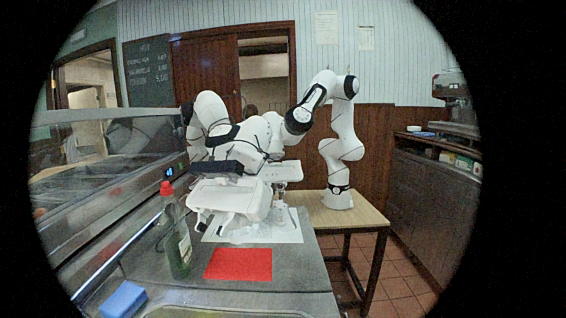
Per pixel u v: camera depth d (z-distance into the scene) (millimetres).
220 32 1587
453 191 1048
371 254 1668
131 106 1862
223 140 488
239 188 401
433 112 1628
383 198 1889
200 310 416
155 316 413
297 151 1846
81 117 314
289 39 1595
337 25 1529
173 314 428
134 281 485
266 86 4650
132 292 402
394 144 1744
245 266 526
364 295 1096
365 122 1720
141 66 1752
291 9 1531
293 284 457
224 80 1714
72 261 271
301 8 1521
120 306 363
